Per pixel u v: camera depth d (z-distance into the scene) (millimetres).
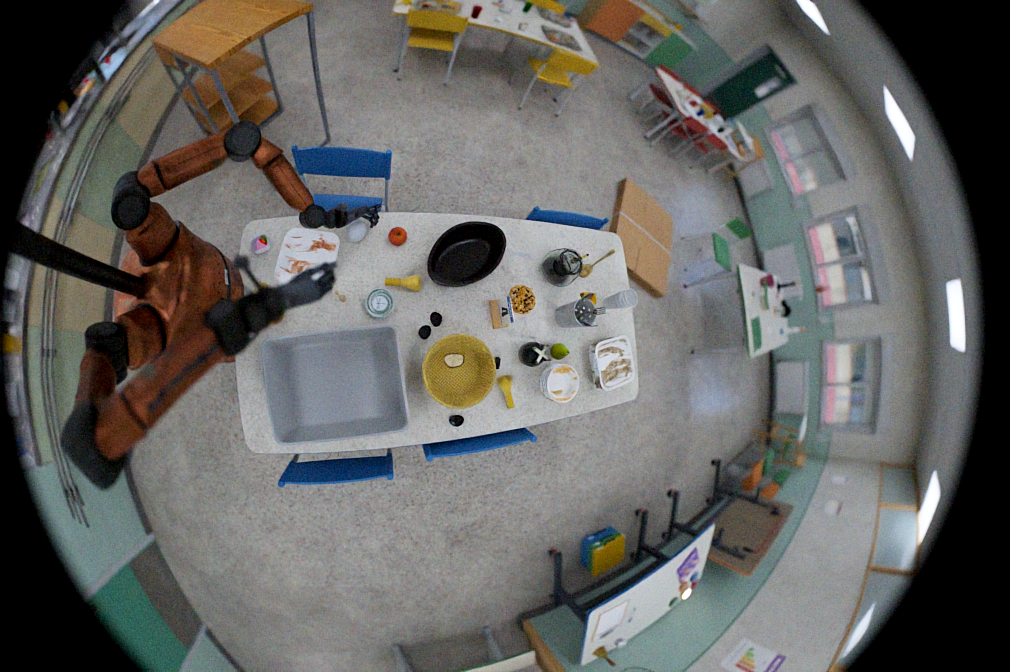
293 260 762
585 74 1556
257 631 797
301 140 1333
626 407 1968
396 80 1582
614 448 1901
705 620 943
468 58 1821
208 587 748
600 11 2128
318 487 1230
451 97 1721
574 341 1090
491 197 1742
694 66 3005
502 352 984
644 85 2248
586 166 2078
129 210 229
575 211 1970
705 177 2942
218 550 885
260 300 352
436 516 1433
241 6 348
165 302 377
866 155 1010
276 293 378
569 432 1777
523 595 1546
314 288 433
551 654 1070
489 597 1463
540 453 1692
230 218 1161
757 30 1545
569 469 1755
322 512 1214
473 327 957
